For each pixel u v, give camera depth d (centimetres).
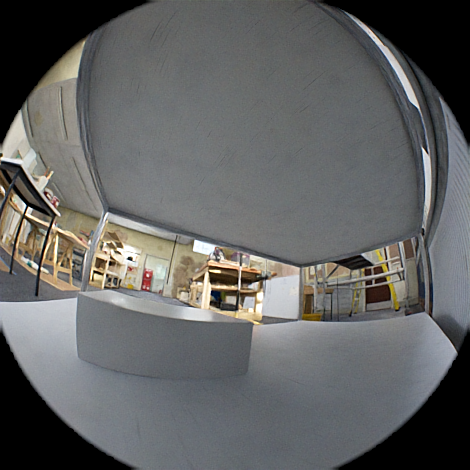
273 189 57.8
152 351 21.7
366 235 80.6
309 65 15.6
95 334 16.8
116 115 27.1
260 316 260.3
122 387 12.3
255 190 59.7
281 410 13.4
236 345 30.6
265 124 33.3
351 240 90.6
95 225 657.6
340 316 306.7
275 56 15.5
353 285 374.0
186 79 21.8
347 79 15.0
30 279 53.3
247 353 31.2
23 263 66.8
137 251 725.3
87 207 552.7
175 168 51.0
